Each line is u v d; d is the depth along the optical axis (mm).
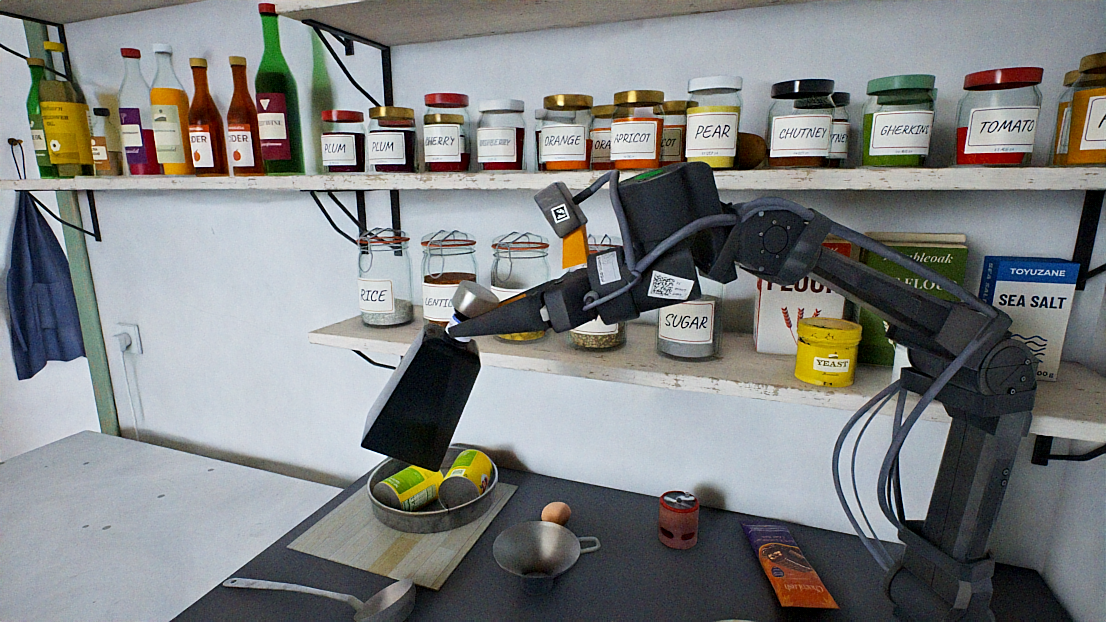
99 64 1353
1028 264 688
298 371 1327
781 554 852
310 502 1153
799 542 920
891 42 786
